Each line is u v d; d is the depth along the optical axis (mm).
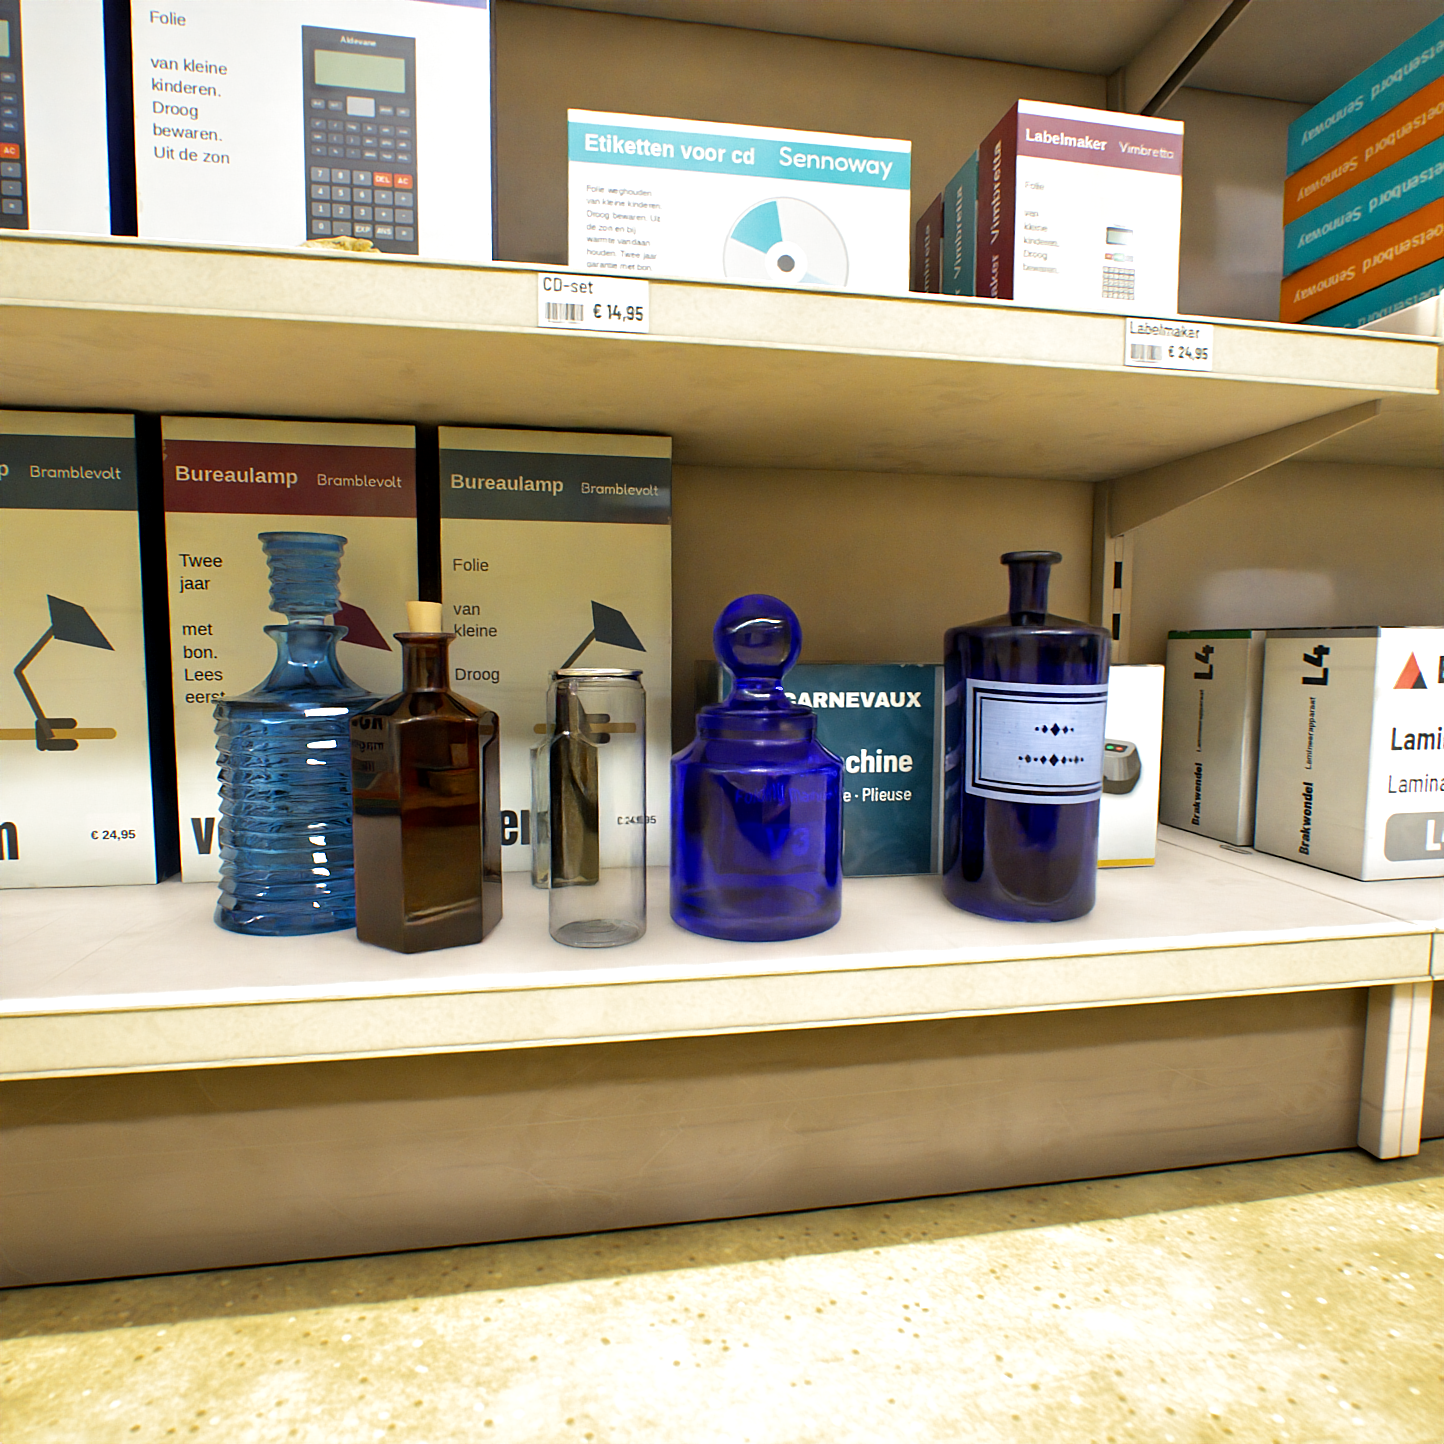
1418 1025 568
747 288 468
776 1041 513
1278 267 896
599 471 673
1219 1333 433
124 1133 456
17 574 611
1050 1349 424
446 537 656
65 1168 453
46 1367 407
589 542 676
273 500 635
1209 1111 567
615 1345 426
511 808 681
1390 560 947
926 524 855
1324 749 697
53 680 620
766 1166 518
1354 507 934
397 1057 477
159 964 482
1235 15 713
